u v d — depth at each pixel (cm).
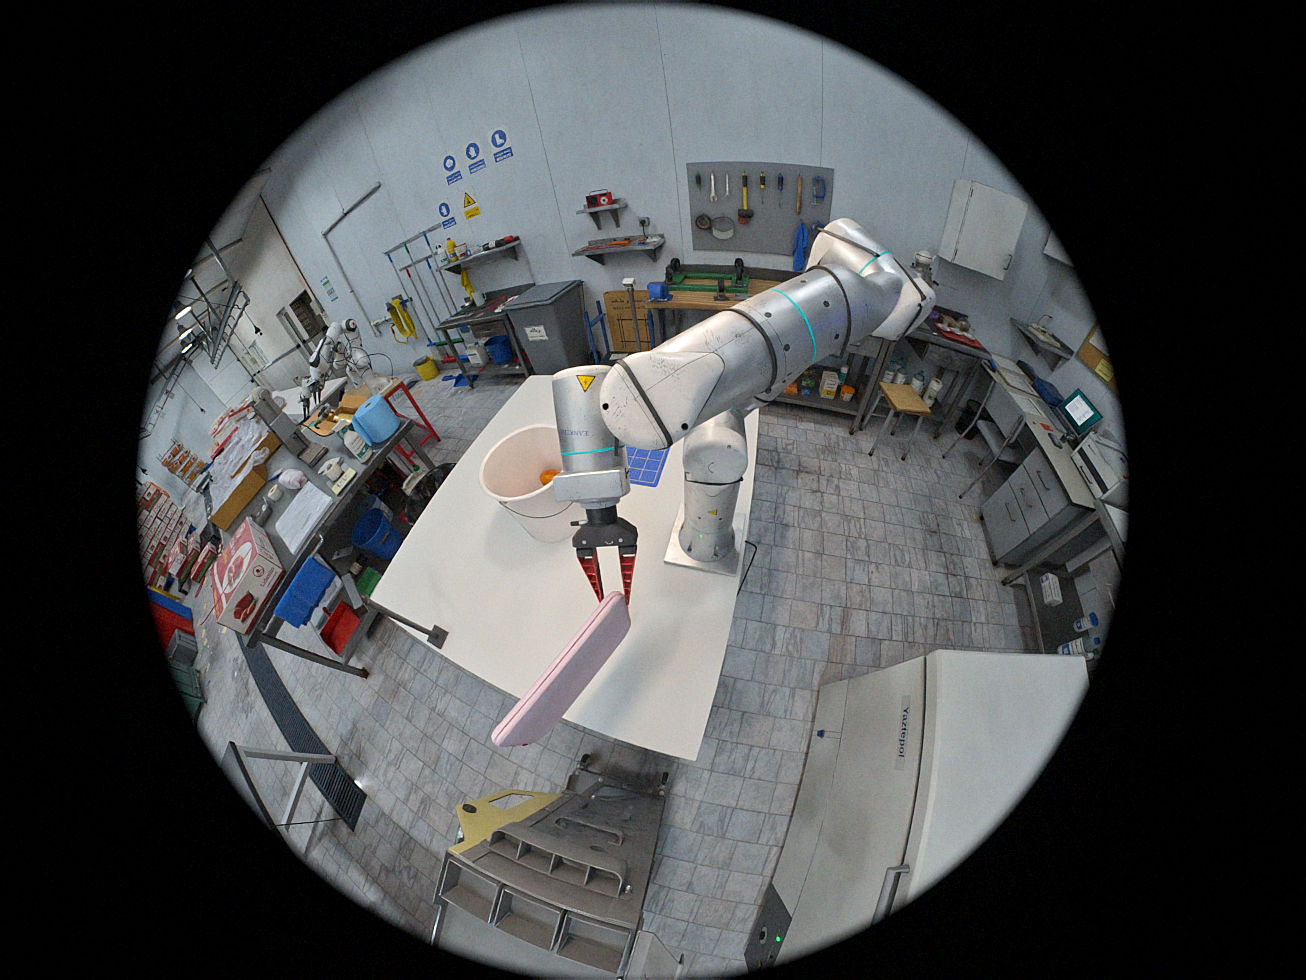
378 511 166.5
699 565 83.0
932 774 34.1
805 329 27.9
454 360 360.8
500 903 23.4
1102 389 65.5
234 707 114.2
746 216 162.6
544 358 262.6
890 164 98.2
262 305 373.7
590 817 61.9
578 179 171.9
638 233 200.5
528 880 28.2
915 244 129.7
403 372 422.1
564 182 175.3
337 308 335.2
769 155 126.3
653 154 146.7
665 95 109.5
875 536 158.6
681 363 28.8
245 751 56.8
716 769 104.2
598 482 42.4
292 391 318.1
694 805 95.1
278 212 191.1
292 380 594.8
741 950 45.5
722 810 91.7
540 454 97.4
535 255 234.5
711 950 47.7
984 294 124.7
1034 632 92.0
